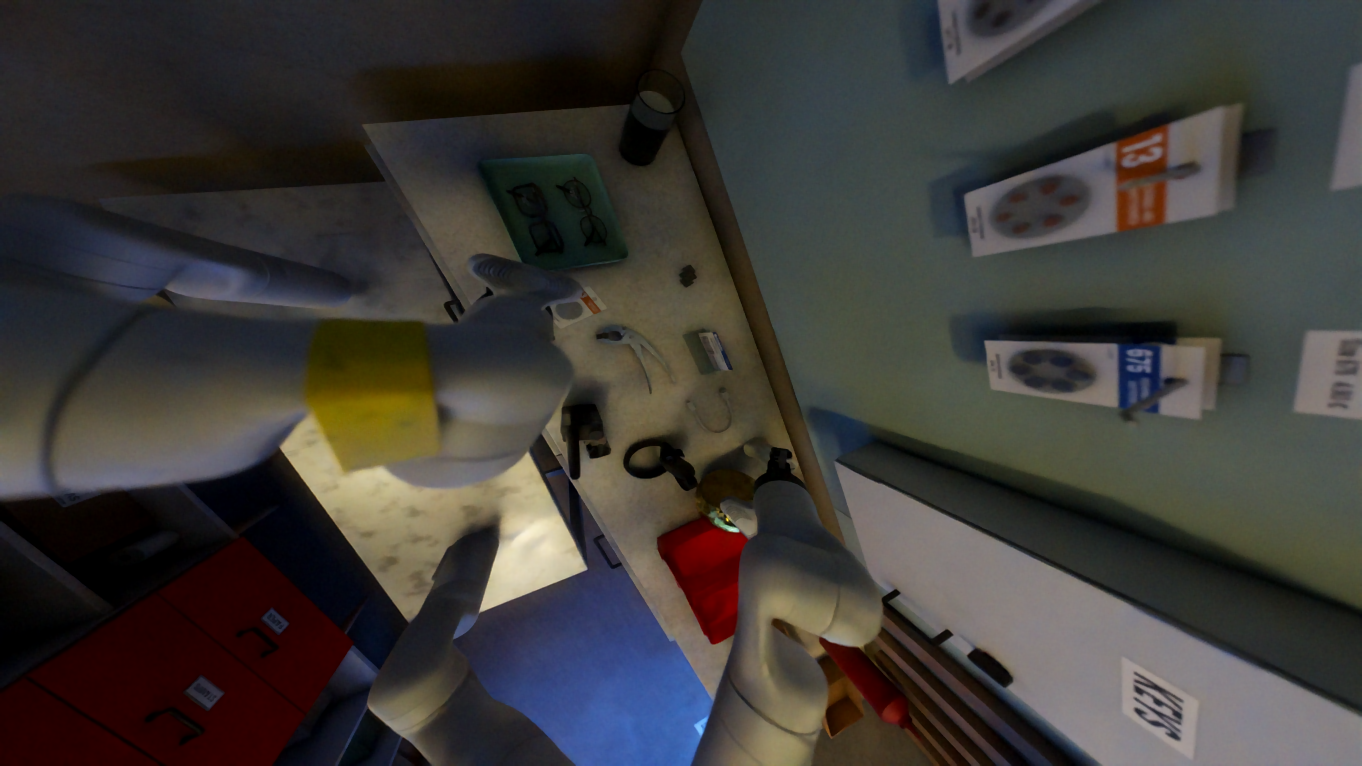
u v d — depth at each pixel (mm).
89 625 675
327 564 1257
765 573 243
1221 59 146
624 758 1864
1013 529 281
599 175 498
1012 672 334
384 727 1169
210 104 423
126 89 379
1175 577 219
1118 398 204
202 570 848
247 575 928
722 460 686
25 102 366
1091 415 242
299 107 460
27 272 253
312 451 589
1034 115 200
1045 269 227
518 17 410
